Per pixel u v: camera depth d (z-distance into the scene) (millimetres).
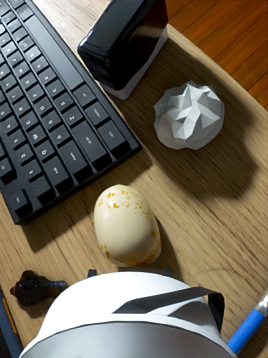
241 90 235
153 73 277
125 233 208
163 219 238
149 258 215
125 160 263
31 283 258
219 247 212
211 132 216
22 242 288
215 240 215
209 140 222
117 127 262
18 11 354
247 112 228
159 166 251
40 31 329
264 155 214
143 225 211
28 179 277
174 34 277
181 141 221
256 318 174
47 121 289
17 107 308
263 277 189
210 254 213
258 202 207
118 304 98
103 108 270
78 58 318
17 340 254
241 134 227
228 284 200
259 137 219
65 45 316
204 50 994
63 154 271
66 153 271
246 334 174
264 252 194
